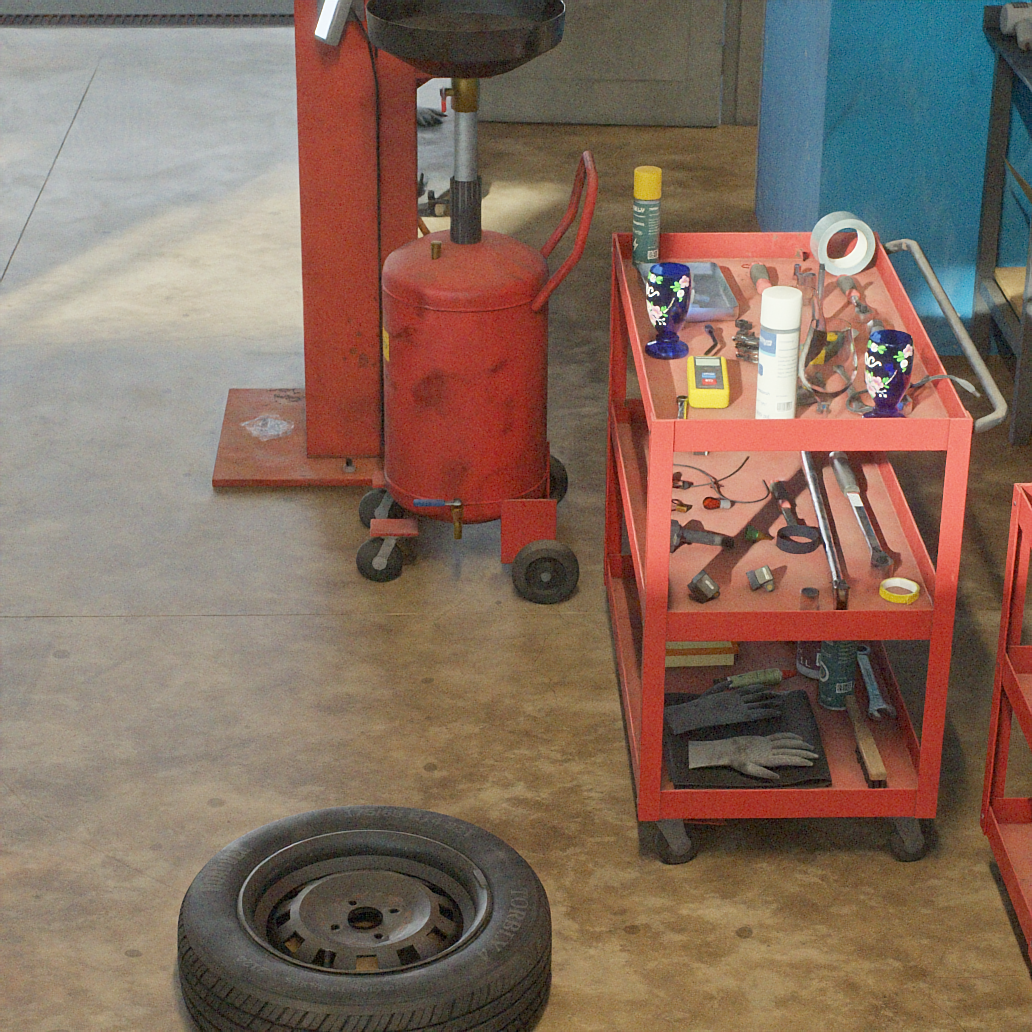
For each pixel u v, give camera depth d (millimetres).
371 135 5405
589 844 4287
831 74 6057
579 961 3977
